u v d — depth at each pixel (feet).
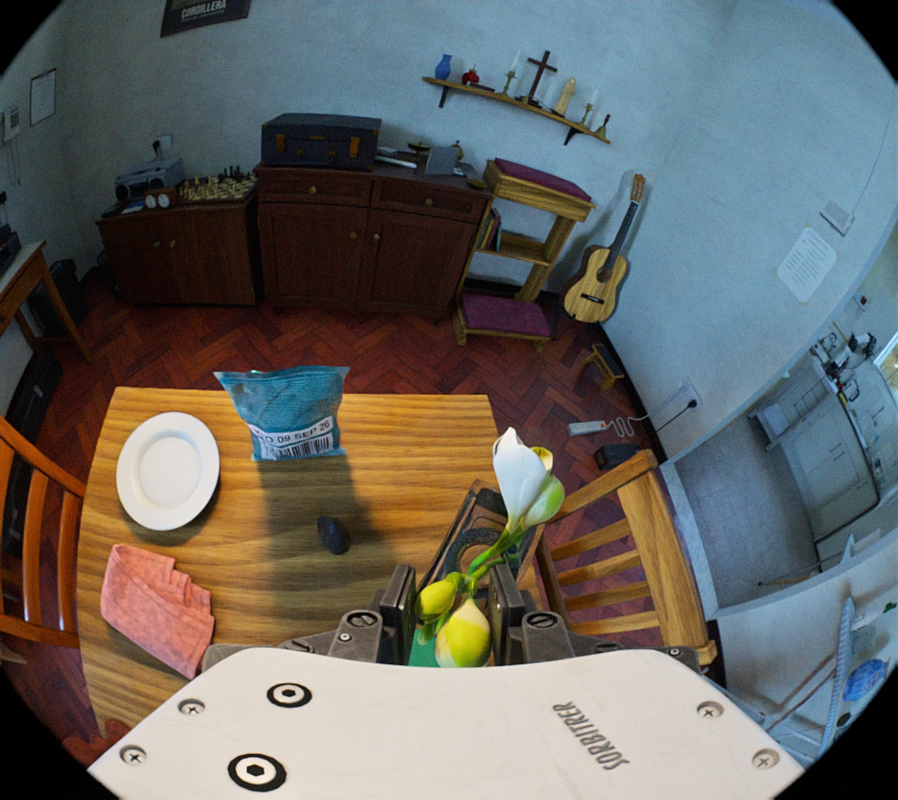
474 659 0.279
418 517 1.452
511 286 7.067
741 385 3.710
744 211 3.361
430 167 3.824
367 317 5.653
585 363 6.410
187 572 0.958
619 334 6.514
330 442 1.452
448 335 5.878
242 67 2.741
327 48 2.907
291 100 3.443
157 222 3.240
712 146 3.611
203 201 3.379
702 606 3.493
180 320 4.511
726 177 3.532
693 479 5.217
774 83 1.795
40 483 0.789
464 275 5.781
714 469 5.547
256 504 1.269
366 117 3.624
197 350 4.281
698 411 4.504
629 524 1.449
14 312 1.405
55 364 2.783
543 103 3.993
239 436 1.439
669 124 4.086
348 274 4.661
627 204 5.597
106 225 2.867
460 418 1.868
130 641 0.609
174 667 0.621
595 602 1.522
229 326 4.739
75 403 2.915
